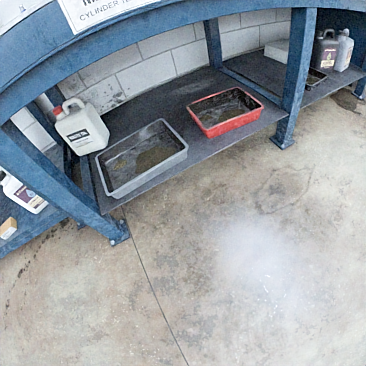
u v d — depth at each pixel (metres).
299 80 0.641
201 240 0.793
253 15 1.082
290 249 0.684
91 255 0.852
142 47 1.000
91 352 0.590
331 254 0.623
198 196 0.913
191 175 0.989
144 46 1.001
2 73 0.228
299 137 0.977
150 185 0.723
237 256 0.723
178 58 1.153
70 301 0.735
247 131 0.773
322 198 0.760
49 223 0.827
